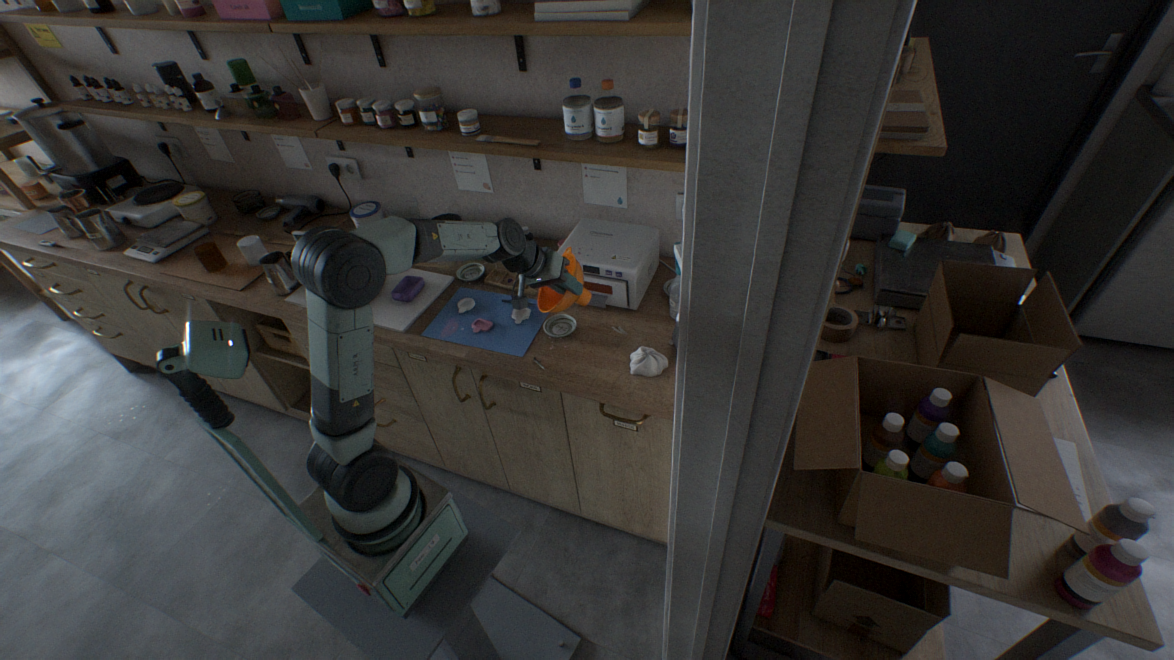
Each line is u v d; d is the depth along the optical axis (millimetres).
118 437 2614
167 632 1896
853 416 1016
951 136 2757
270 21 1519
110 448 2566
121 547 2165
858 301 1526
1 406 2861
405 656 1041
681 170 1296
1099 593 869
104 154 2442
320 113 1757
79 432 2665
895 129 1150
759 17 427
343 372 790
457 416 1800
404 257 805
